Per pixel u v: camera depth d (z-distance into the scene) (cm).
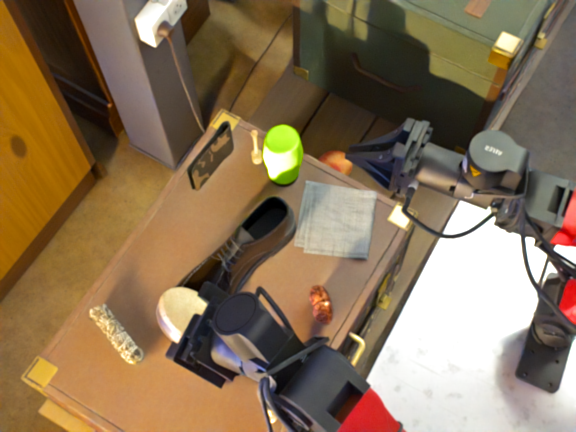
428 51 172.0
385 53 180.2
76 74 216.5
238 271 145.4
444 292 145.2
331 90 205.6
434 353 140.9
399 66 181.4
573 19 248.4
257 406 141.5
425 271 146.8
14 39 165.6
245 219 146.3
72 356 145.4
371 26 175.0
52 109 189.4
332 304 148.6
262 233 151.2
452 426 136.1
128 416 141.2
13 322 213.0
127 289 150.2
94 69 206.2
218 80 241.6
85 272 218.1
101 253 220.2
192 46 246.4
